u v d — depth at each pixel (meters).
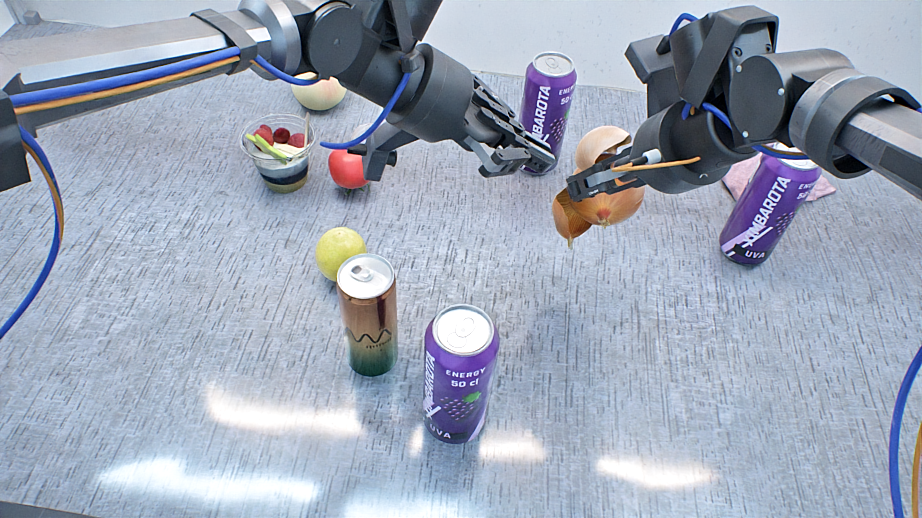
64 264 0.796
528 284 0.810
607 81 1.084
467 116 0.576
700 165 0.529
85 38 0.363
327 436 0.669
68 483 0.626
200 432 0.665
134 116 0.984
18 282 0.776
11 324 0.454
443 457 0.660
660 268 0.837
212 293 0.779
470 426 0.635
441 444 0.669
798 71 0.411
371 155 0.599
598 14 0.996
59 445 0.650
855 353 0.766
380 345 0.668
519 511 0.629
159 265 0.802
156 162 0.921
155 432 0.663
